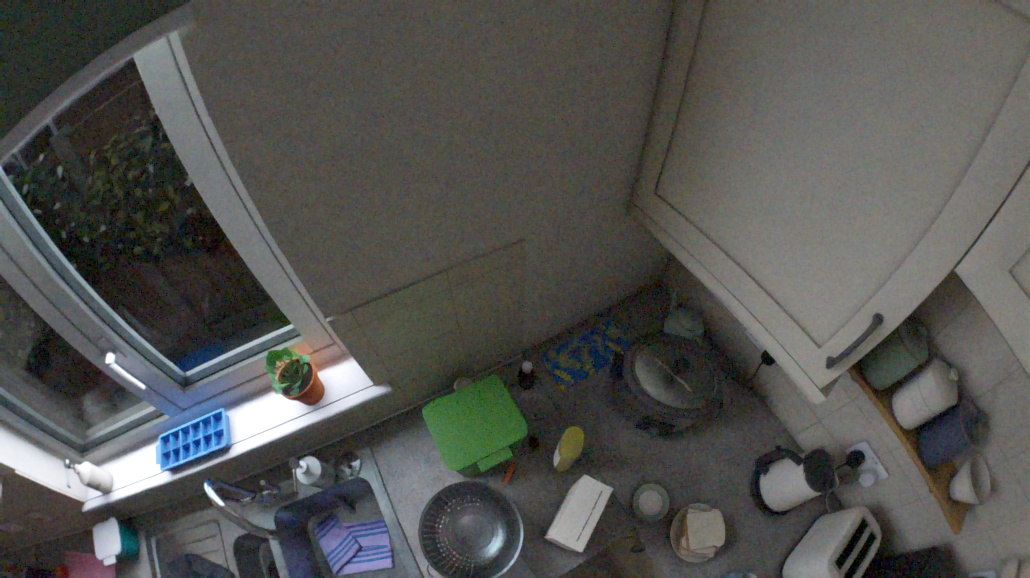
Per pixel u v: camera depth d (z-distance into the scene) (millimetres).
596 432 950
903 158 266
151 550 585
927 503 416
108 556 445
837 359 420
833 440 739
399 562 848
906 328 446
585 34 462
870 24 223
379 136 436
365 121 411
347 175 451
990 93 114
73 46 122
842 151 350
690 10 453
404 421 971
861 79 276
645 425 893
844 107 319
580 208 762
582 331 1167
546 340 1147
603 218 832
